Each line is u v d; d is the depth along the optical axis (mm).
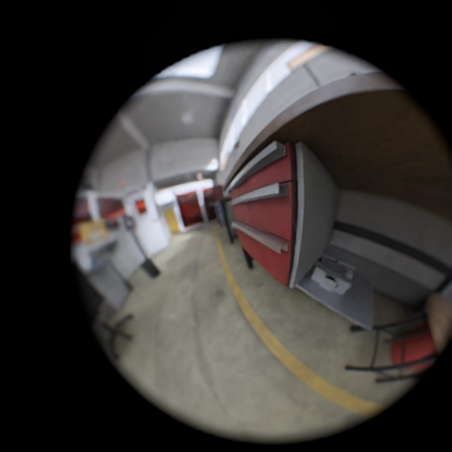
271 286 698
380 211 285
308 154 119
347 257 619
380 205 271
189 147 1462
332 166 174
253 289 669
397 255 214
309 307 477
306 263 318
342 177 239
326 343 216
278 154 125
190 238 2077
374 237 328
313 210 207
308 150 114
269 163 157
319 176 180
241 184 313
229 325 359
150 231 897
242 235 537
